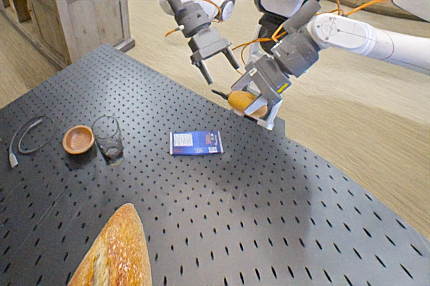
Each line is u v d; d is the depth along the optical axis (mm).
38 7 1899
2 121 778
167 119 821
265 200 591
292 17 523
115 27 2152
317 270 547
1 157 687
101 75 1009
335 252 568
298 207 594
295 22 514
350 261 568
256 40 953
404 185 1390
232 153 698
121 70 1038
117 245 469
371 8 3071
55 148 694
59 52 1968
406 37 436
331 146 1445
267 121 1012
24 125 762
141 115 833
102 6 1953
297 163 665
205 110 855
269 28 858
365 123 1610
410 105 1803
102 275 453
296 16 517
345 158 1405
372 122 1625
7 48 2311
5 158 683
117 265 454
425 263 606
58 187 611
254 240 547
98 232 548
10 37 2491
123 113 846
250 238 546
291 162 666
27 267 545
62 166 649
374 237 602
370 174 1377
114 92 926
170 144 723
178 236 537
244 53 2324
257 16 2985
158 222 550
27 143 708
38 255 549
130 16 2954
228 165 662
